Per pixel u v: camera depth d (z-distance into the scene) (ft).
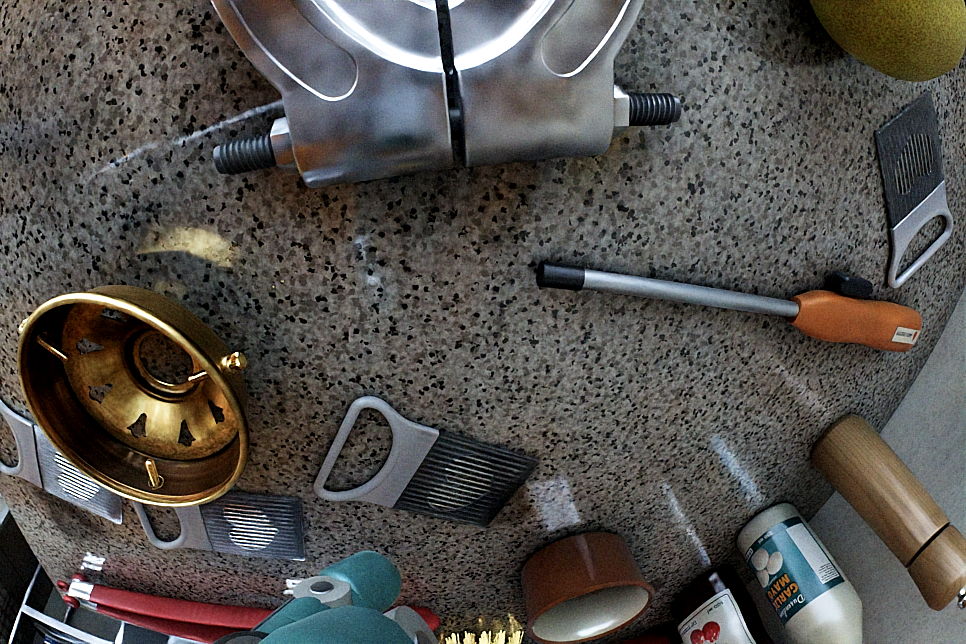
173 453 0.615
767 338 0.749
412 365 0.673
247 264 0.563
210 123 0.472
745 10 0.476
